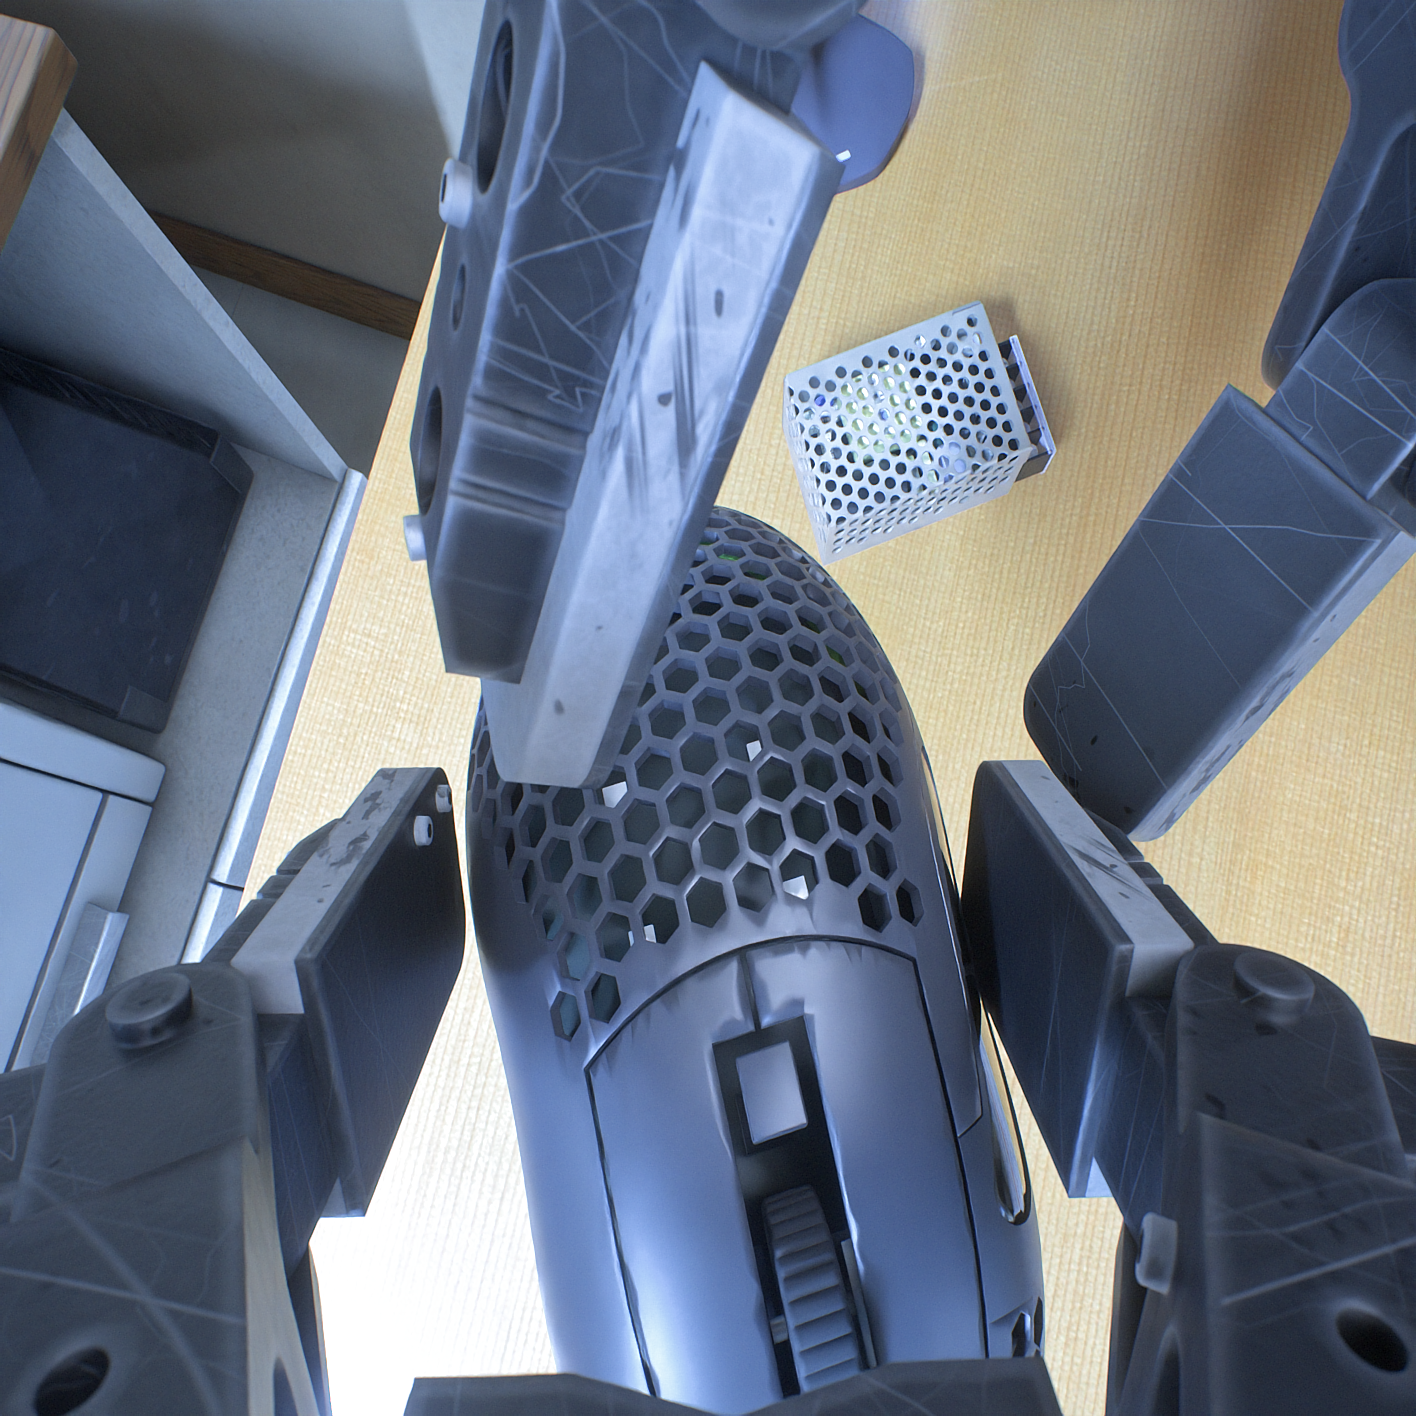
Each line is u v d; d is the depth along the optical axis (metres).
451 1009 0.304
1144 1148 0.065
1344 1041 0.056
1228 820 0.302
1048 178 0.340
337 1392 0.288
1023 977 0.086
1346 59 0.073
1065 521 0.320
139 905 0.826
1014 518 0.321
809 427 0.299
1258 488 0.084
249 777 0.842
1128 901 0.072
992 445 0.295
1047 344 0.330
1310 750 0.305
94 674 0.857
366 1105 0.075
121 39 0.939
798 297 0.337
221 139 1.030
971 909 0.103
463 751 0.317
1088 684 0.100
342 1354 0.289
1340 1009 0.058
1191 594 0.090
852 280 0.337
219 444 0.822
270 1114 0.061
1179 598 0.091
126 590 0.868
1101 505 0.320
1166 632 0.092
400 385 0.339
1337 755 0.304
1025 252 0.336
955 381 0.299
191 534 0.874
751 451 0.329
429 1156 0.297
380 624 0.325
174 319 0.683
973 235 0.338
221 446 0.825
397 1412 0.286
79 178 0.551
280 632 0.859
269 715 0.850
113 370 0.831
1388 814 0.300
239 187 1.101
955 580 0.318
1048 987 0.080
